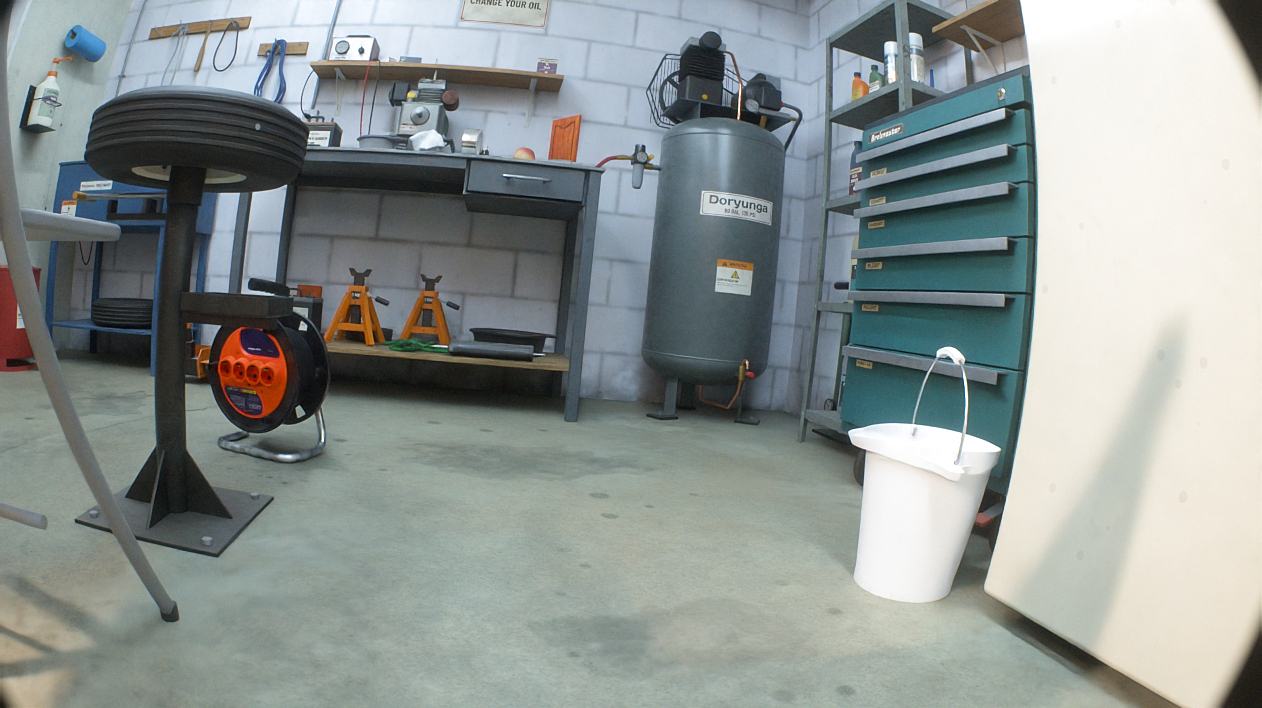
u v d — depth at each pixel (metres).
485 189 2.123
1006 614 0.816
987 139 1.072
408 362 2.716
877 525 0.929
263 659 0.564
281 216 2.547
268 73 2.411
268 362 1.278
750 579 0.986
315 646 0.622
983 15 1.404
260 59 2.436
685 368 2.416
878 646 0.749
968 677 0.641
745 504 1.421
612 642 0.750
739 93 2.390
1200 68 0.422
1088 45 0.620
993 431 1.043
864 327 1.540
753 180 2.343
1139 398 0.576
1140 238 0.577
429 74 2.503
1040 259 0.774
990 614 0.822
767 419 2.723
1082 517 0.649
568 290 2.740
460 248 2.711
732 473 1.709
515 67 2.671
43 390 1.460
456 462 1.539
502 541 1.061
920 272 1.315
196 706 0.441
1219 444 0.436
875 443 0.925
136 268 2.415
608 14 2.717
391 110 2.591
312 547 0.897
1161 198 0.534
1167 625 0.456
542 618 0.797
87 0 1.787
